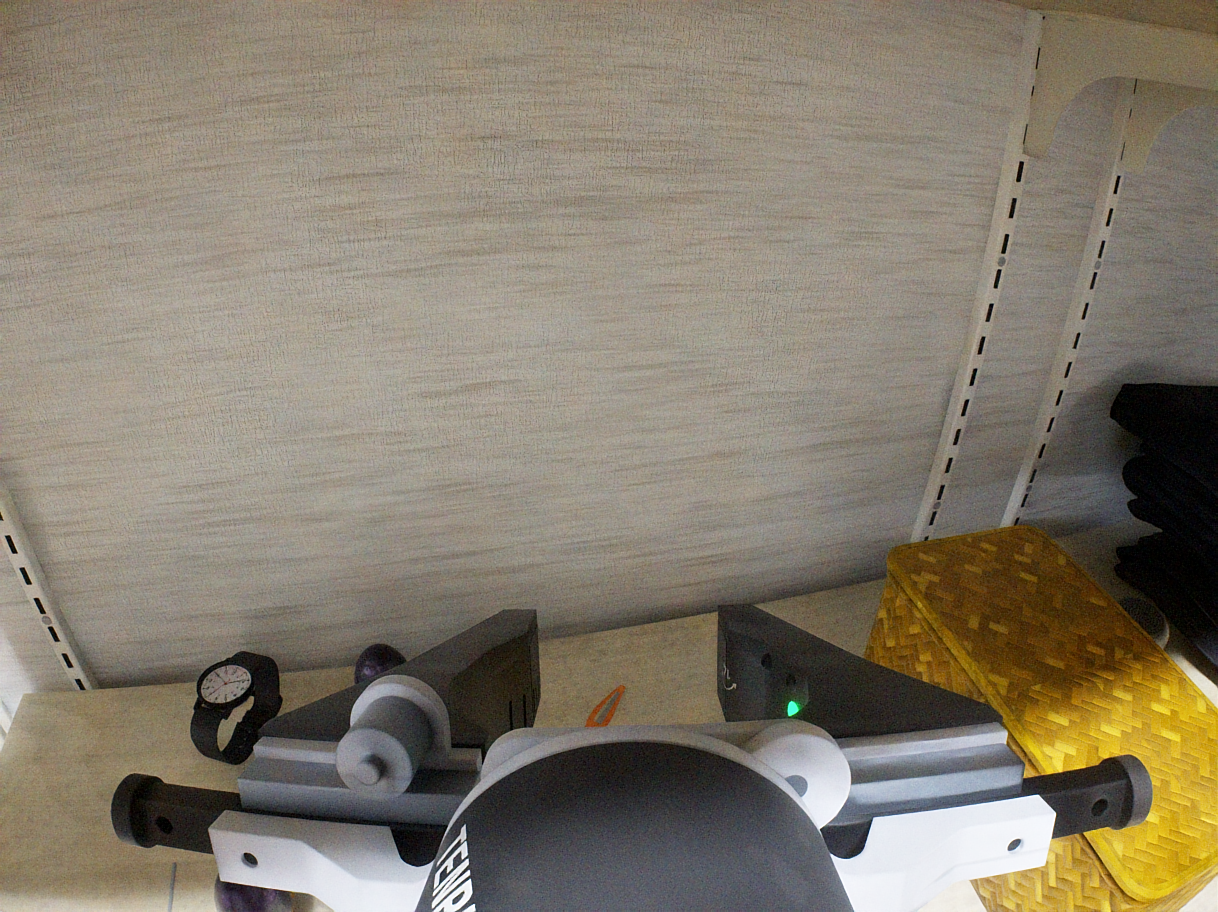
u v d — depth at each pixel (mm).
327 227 368
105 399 376
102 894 326
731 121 395
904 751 112
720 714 480
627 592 552
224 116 325
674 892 58
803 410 510
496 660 165
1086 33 362
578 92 367
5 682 446
